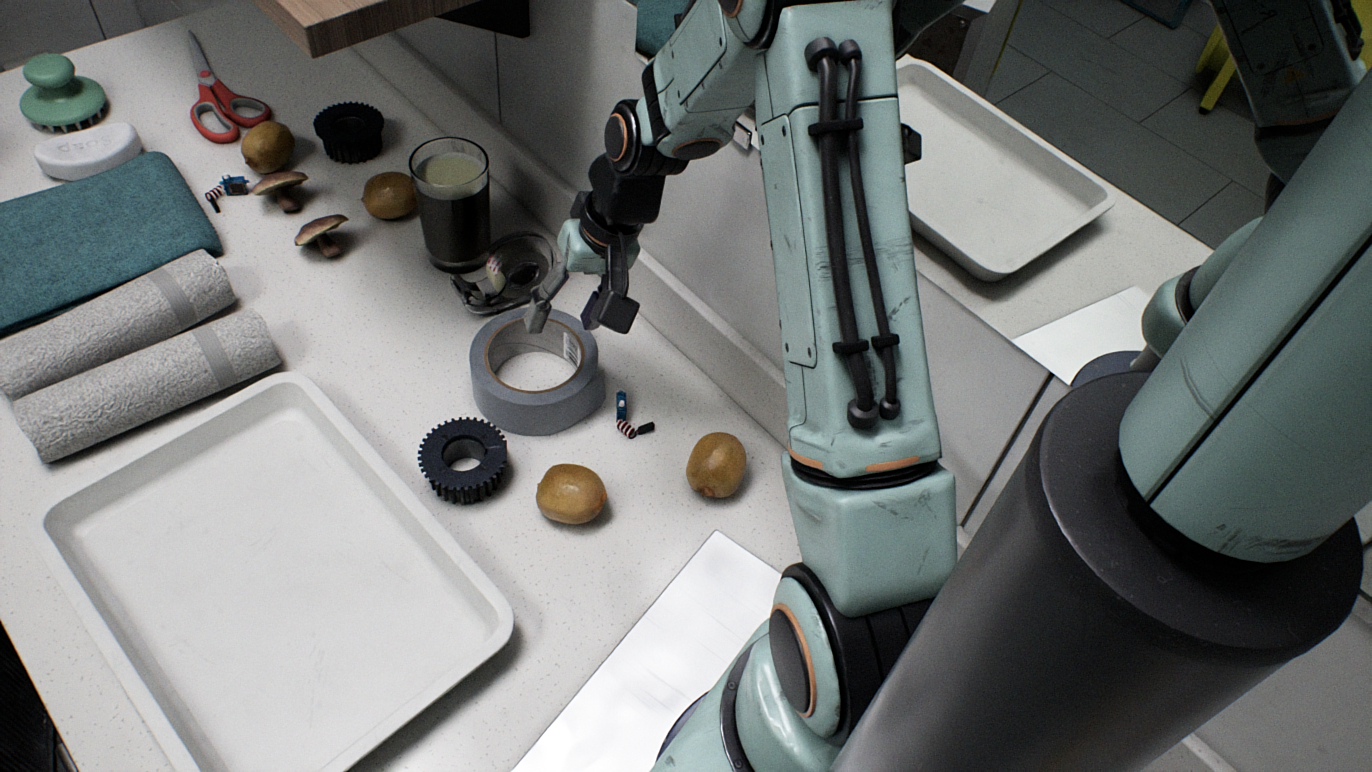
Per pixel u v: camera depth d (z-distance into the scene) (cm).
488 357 86.3
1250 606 14.8
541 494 78.9
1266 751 63.4
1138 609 14.7
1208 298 13.7
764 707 46.9
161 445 77.8
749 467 86.2
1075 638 16.0
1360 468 12.5
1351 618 54.1
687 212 83.6
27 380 79.7
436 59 105.3
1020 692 17.9
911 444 39.4
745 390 88.1
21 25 179.2
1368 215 10.7
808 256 38.9
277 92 111.9
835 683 40.6
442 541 75.0
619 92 82.6
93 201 95.4
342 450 81.5
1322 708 58.5
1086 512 15.6
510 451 84.8
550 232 102.1
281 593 74.4
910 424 39.7
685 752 51.1
